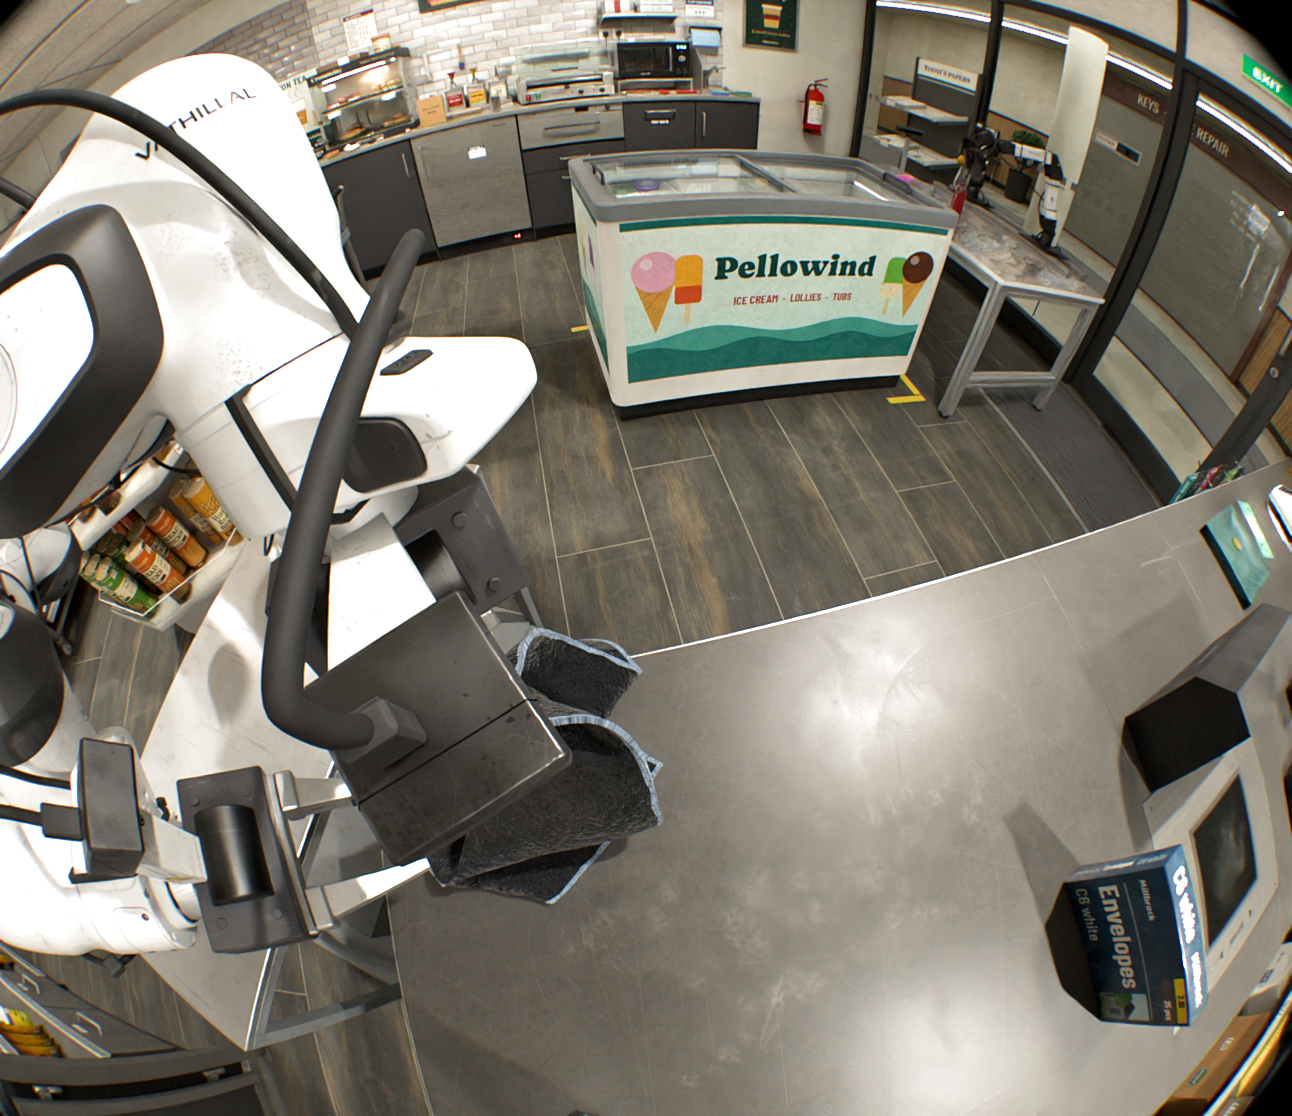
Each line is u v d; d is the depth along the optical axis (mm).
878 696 379
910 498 1647
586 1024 260
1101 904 219
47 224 53
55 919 100
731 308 1530
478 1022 259
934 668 387
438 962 284
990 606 413
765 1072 230
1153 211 1042
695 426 1869
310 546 54
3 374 56
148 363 94
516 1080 233
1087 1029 179
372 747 72
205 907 164
